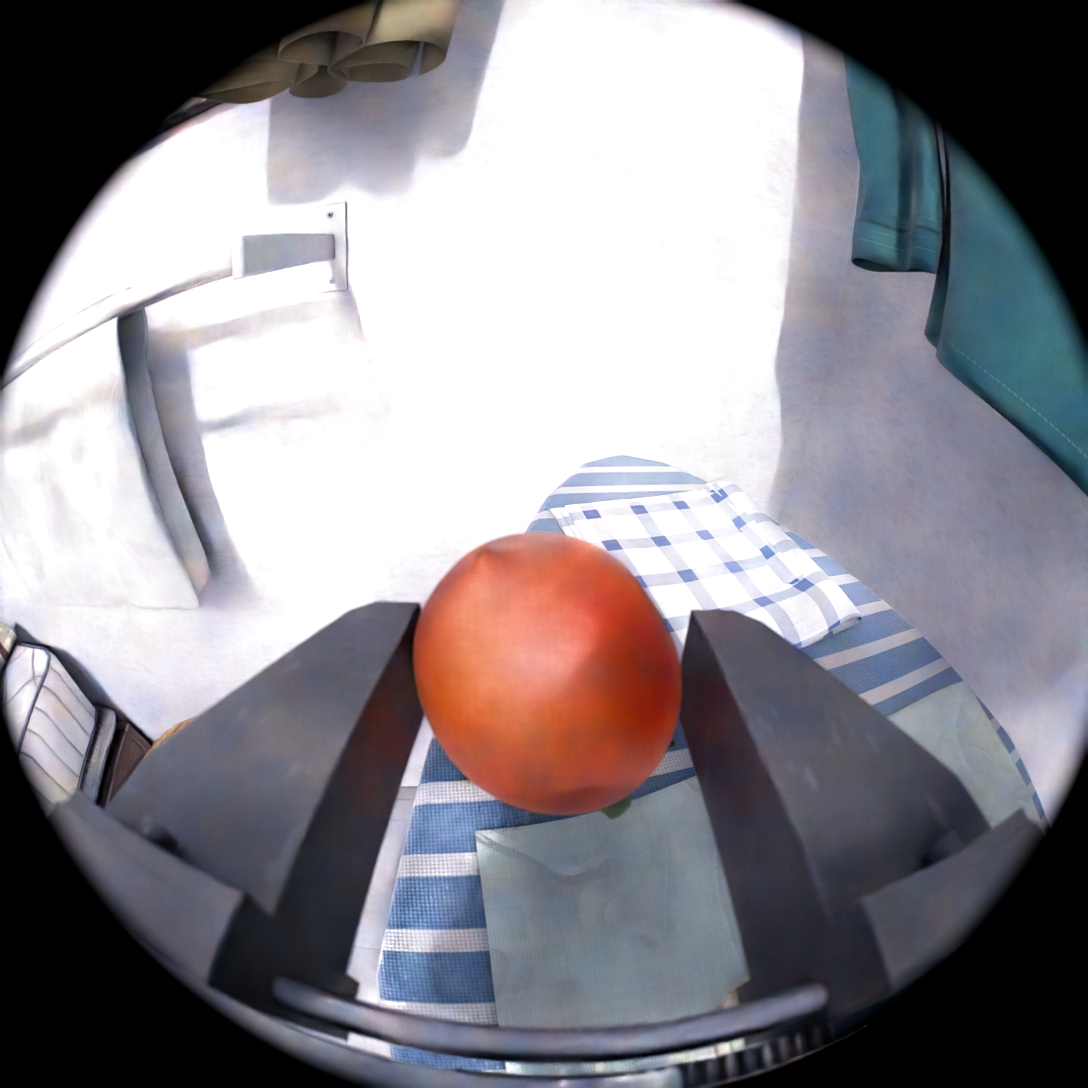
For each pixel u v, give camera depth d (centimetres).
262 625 51.1
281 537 43.8
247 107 15.9
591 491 32.7
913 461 31.6
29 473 20.9
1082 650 12.6
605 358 38.6
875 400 35.4
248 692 6.0
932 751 15.0
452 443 41.3
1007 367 11.5
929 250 13.8
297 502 41.7
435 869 12.3
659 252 32.7
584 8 15.4
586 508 29.7
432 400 38.3
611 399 41.2
